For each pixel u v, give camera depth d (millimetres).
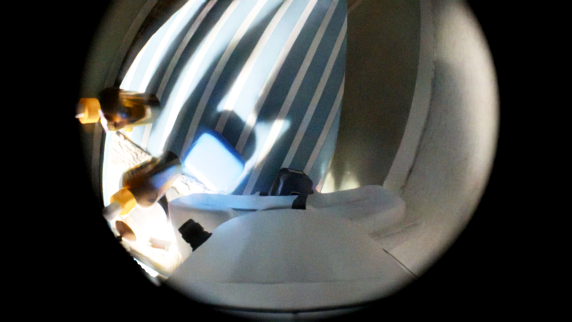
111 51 609
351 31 539
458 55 127
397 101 230
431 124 153
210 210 79
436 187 113
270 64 206
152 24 816
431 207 106
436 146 135
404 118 203
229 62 193
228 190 197
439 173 117
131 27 695
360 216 81
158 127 170
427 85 171
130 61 786
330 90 228
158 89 168
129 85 154
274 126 210
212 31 184
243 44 196
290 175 166
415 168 152
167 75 171
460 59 124
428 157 141
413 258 86
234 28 191
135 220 149
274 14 204
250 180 204
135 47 790
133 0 572
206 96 187
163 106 172
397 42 272
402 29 264
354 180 248
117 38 614
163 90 171
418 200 126
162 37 165
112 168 142
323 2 222
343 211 93
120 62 742
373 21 401
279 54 208
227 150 178
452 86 133
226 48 191
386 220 76
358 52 429
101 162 702
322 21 222
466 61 114
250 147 203
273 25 204
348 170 275
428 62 177
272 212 51
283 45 209
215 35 186
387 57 293
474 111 96
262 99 205
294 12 211
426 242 86
